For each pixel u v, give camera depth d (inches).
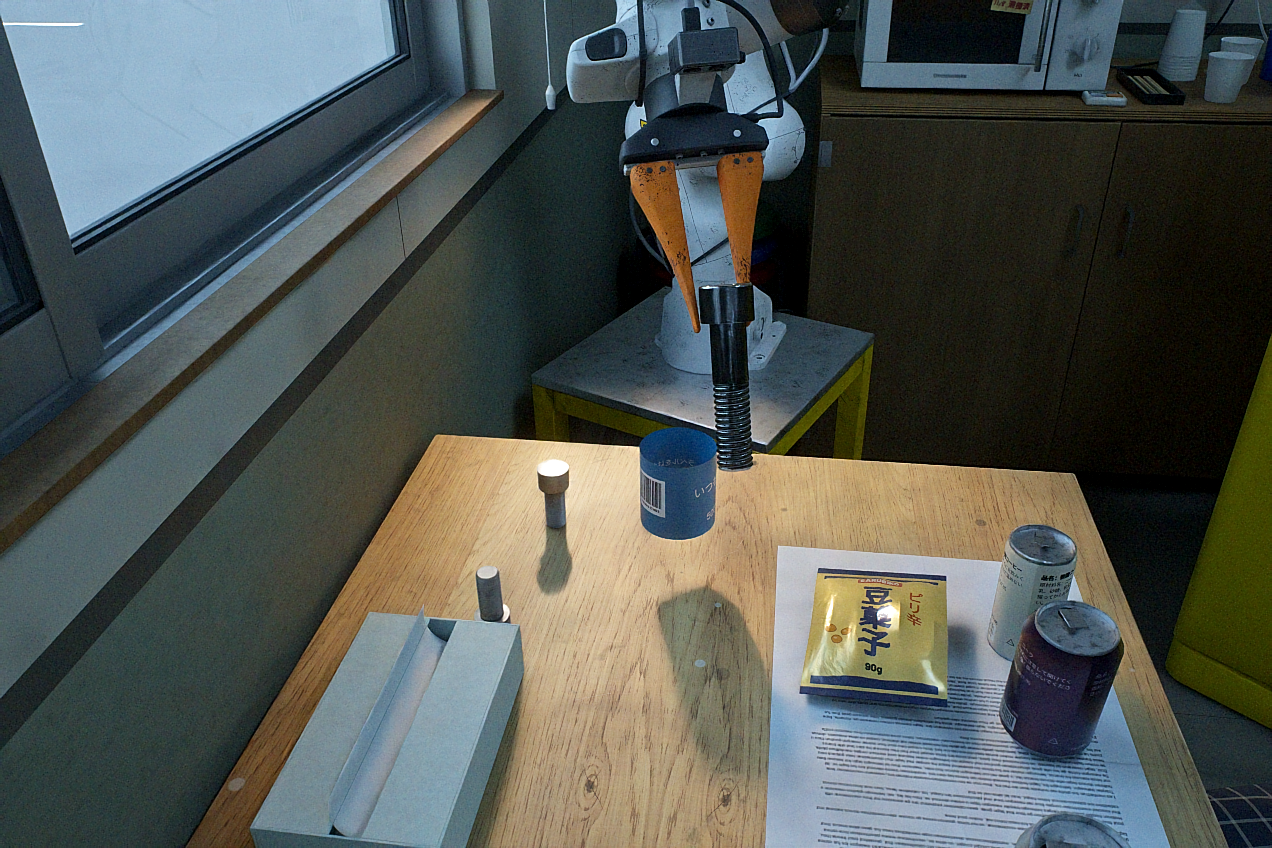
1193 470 87.24
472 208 50.57
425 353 44.98
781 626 34.21
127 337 27.72
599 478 42.18
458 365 49.76
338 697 29.04
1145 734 29.99
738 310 28.66
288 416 32.58
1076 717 27.84
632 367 59.77
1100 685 27.23
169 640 26.72
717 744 29.88
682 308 58.15
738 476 42.17
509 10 55.14
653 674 32.39
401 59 48.90
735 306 28.62
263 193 36.53
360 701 28.90
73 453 22.44
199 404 27.50
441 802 25.86
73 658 23.01
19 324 23.32
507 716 30.70
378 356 39.68
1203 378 83.00
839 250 81.83
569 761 29.41
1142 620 75.81
